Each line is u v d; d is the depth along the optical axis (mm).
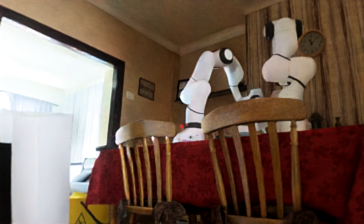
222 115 1185
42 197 1033
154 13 3736
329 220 1101
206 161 1352
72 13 3196
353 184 928
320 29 2898
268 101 1044
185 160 1434
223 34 4125
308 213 950
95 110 5906
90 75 5875
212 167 1324
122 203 1546
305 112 976
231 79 2034
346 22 2741
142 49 4000
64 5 3128
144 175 1592
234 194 1173
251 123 1091
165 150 1535
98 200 1838
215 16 3752
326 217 1121
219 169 1237
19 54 5026
